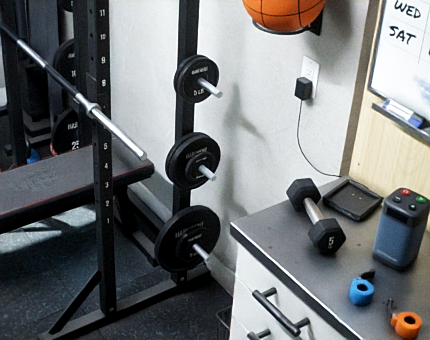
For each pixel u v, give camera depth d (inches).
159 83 116.90
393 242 67.76
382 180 78.33
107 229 99.02
